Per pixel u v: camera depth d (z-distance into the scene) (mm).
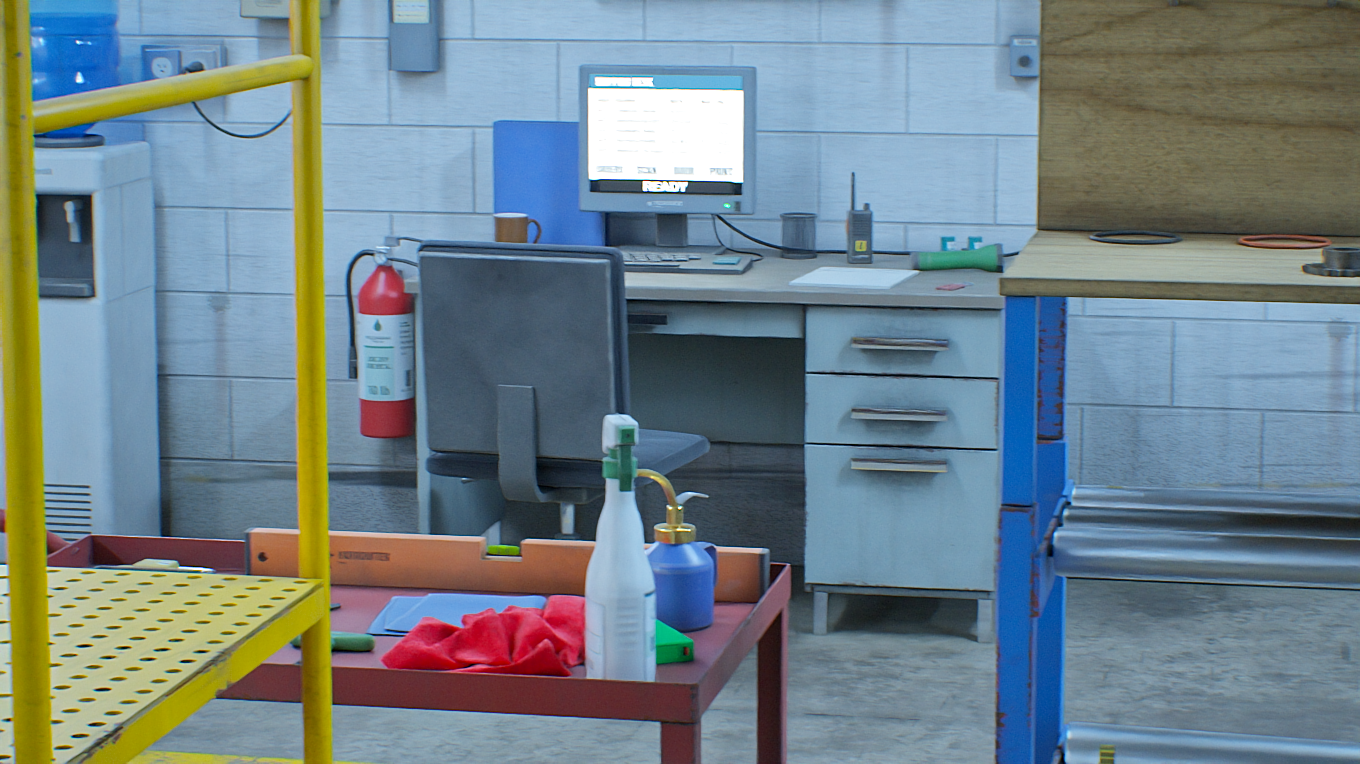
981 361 6691
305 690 2852
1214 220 3376
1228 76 3351
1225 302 7275
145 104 2375
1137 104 3373
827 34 7356
